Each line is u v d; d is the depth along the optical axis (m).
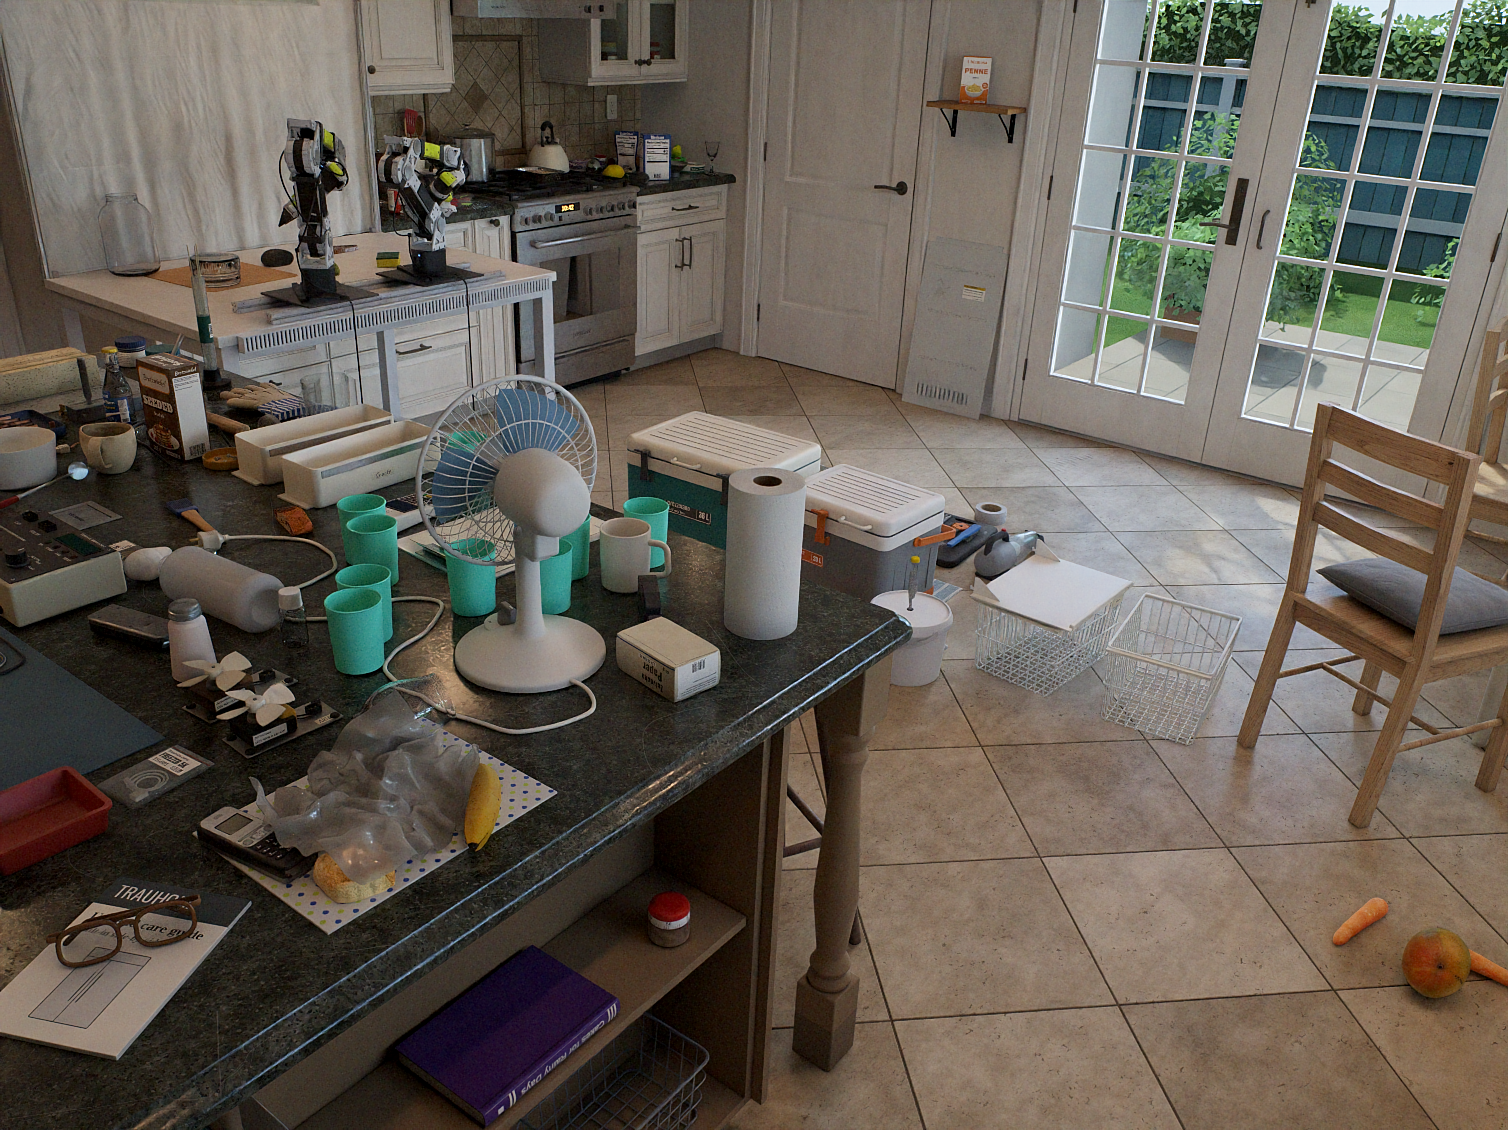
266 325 3.274
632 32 5.844
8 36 3.404
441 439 4.581
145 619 1.749
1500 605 2.930
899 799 3.019
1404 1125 2.194
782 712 1.671
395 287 3.725
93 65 3.600
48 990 1.142
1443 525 2.672
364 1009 1.177
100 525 2.093
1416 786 3.161
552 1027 1.639
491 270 3.992
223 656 1.715
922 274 5.781
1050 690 3.467
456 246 5.052
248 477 2.303
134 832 1.362
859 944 2.555
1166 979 2.499
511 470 1.573
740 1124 2.139
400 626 1.814
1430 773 3.218
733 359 6.501
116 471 2.296
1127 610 4.008
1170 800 3.061
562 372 5.702
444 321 5.102
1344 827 2.990
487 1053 1.595
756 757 1.767
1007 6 5.159
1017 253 5.457
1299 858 2.873
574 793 1.460
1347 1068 2.308
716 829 1.872
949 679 3.557
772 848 1.835
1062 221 5.311
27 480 2.215
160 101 3.779
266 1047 1.113
